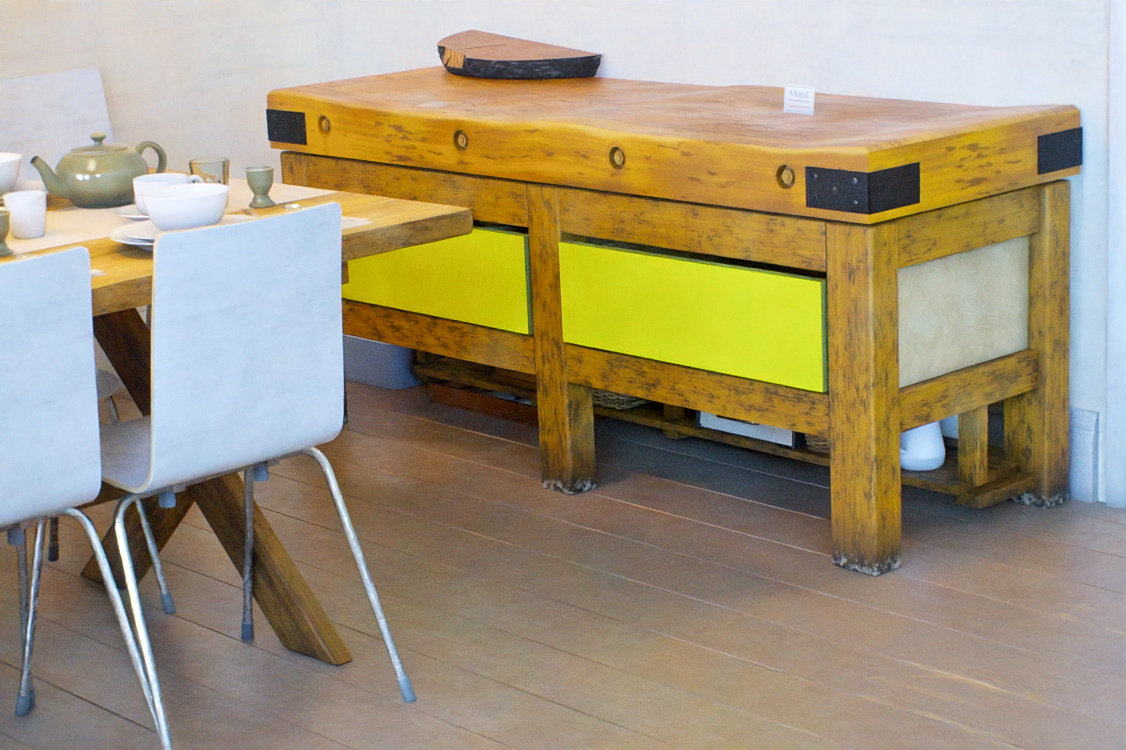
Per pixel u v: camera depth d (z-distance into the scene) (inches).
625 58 213.31
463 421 216.77
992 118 171.93
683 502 188.75
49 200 165.42
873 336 164.40
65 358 130.86
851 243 164.01
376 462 204.55
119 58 231.02
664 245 177.99
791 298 168.89
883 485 167.56
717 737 141.53
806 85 197.88
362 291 206.78
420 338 202.54
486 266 193.50
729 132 175.21
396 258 202.23
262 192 157.79
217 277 135.34
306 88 210.70
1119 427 180.32
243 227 135.38
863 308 164.38
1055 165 175.44
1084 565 169.13
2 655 161.32
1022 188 175.42
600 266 183.24
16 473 130.68
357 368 232.92
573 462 191.35
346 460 205.71
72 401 131.98
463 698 149.61
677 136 174.40
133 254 143.30
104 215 157.88
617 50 213.87
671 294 177.97
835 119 179.47
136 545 170.56
